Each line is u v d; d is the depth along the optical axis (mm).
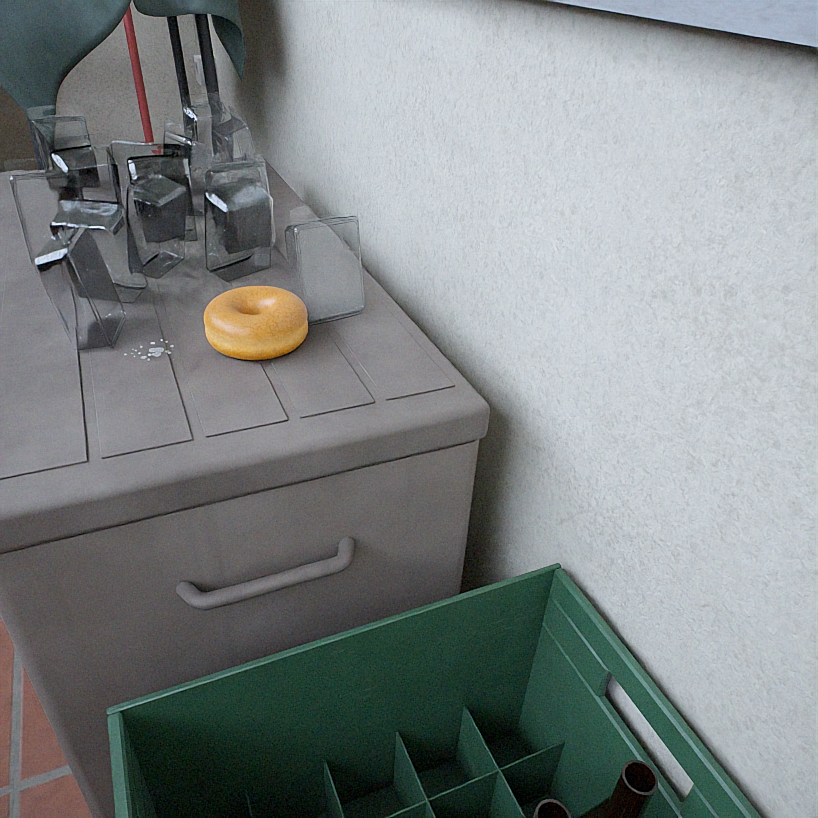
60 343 629
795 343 390
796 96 361
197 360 614
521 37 569
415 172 808
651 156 462
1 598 497
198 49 1996
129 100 2014
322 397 574
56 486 474
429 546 657
